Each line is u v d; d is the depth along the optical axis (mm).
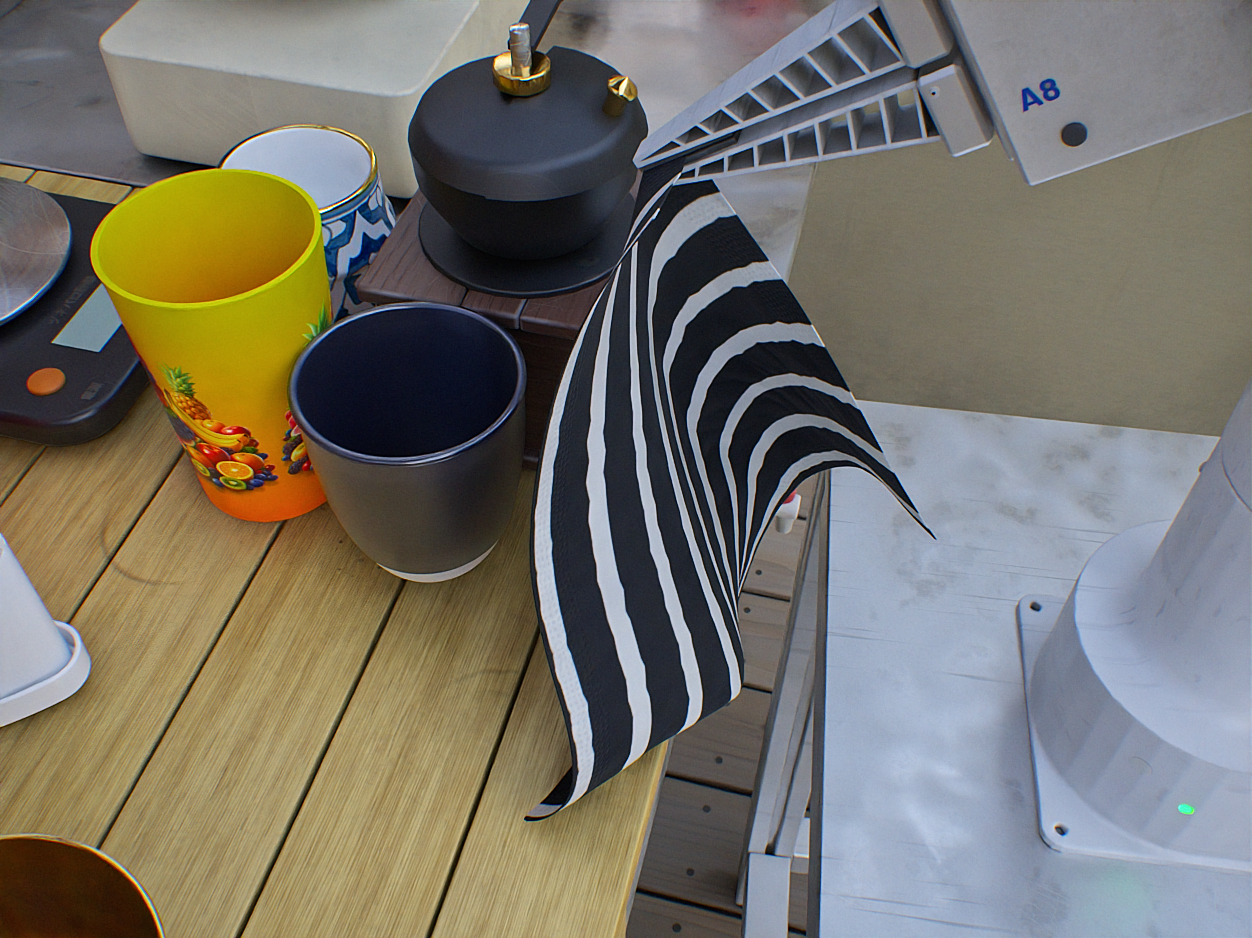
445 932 396
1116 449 658
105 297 570
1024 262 1294
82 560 494
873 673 562
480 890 405
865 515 625
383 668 462
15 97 722
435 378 486
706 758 1253
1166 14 276
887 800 519
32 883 286
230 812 422
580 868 410
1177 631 456
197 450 477
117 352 546
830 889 493
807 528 749
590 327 352
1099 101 294
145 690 455
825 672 562
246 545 501
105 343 549
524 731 445
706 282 425
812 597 759
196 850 413
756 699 1300
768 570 1414
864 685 557
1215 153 1152
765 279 405
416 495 421
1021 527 621
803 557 769
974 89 314
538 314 463
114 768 433
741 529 540
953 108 314
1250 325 1278
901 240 1311
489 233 452
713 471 511
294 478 492
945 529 619
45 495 517
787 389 486
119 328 557
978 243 1291
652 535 422
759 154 349
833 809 516
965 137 319
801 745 898
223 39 633
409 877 408
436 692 455
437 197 452
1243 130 1129
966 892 493
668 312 439
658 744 442
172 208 463
